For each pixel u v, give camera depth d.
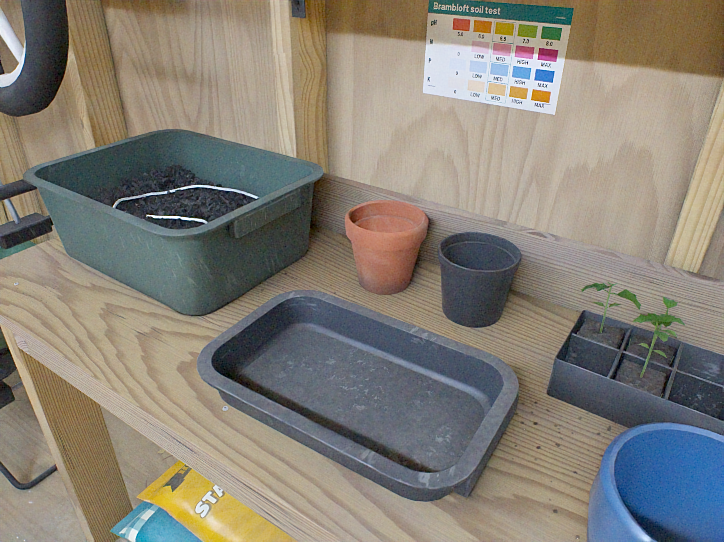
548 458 0.514
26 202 1.711
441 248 0.689
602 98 0.696
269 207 0.697
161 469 1.542
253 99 1.036
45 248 0.849
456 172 0.859
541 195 0.796
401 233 0.685
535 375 0.613
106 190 0.849
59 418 0.908
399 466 0.449
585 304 0.709
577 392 0.562
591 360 0.597
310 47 0.863
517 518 0.460
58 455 0.935
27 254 0.832
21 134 1.622
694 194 0.602
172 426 0.542
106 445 1.009
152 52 1.142
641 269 0.649
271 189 0.861
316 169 0.788
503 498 0.476
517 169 0.800
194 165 0.944
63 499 1.452
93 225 0.720
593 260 0.678
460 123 0.821
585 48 0.683
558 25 0.689
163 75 1.152
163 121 1.216
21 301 0.725
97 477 1.013
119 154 0.882
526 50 0.723
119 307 0.716
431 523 0.455
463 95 0.798
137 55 1.173
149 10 1.095
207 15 1.014
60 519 1.401
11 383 1.829
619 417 0.546
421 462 0.504
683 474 0.418
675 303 0.561
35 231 1.008
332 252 0.849
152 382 0.596
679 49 0.628
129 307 0.716
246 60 1.006
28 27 0.687
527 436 0.537
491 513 0.464
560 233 0.804
